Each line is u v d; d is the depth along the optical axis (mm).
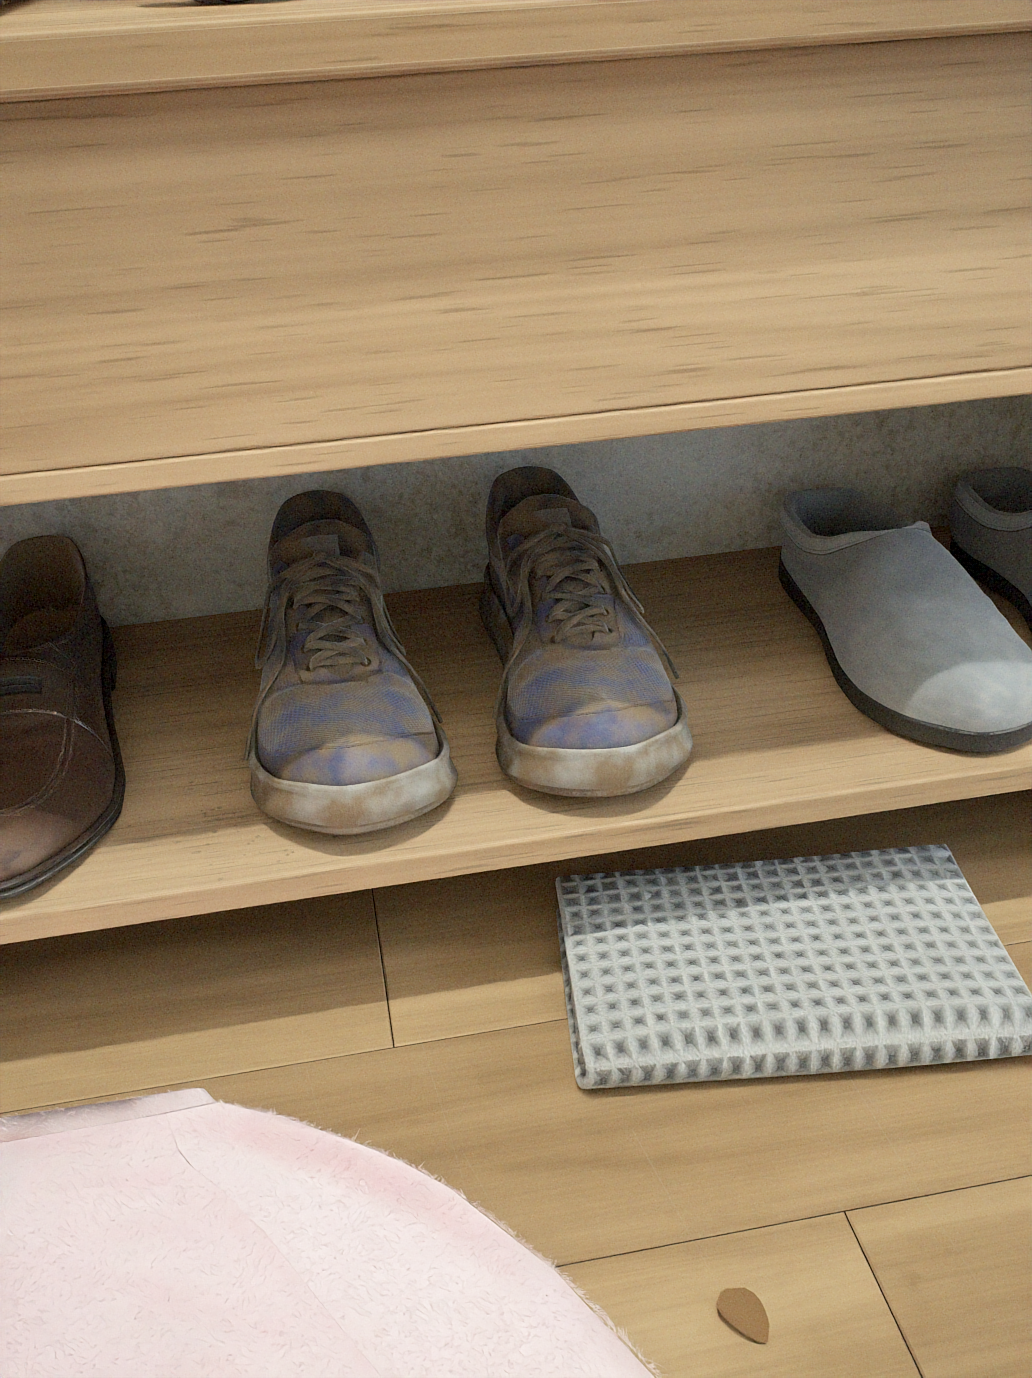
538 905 761
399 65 437
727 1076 631
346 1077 655
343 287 489
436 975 715
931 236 520
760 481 891
